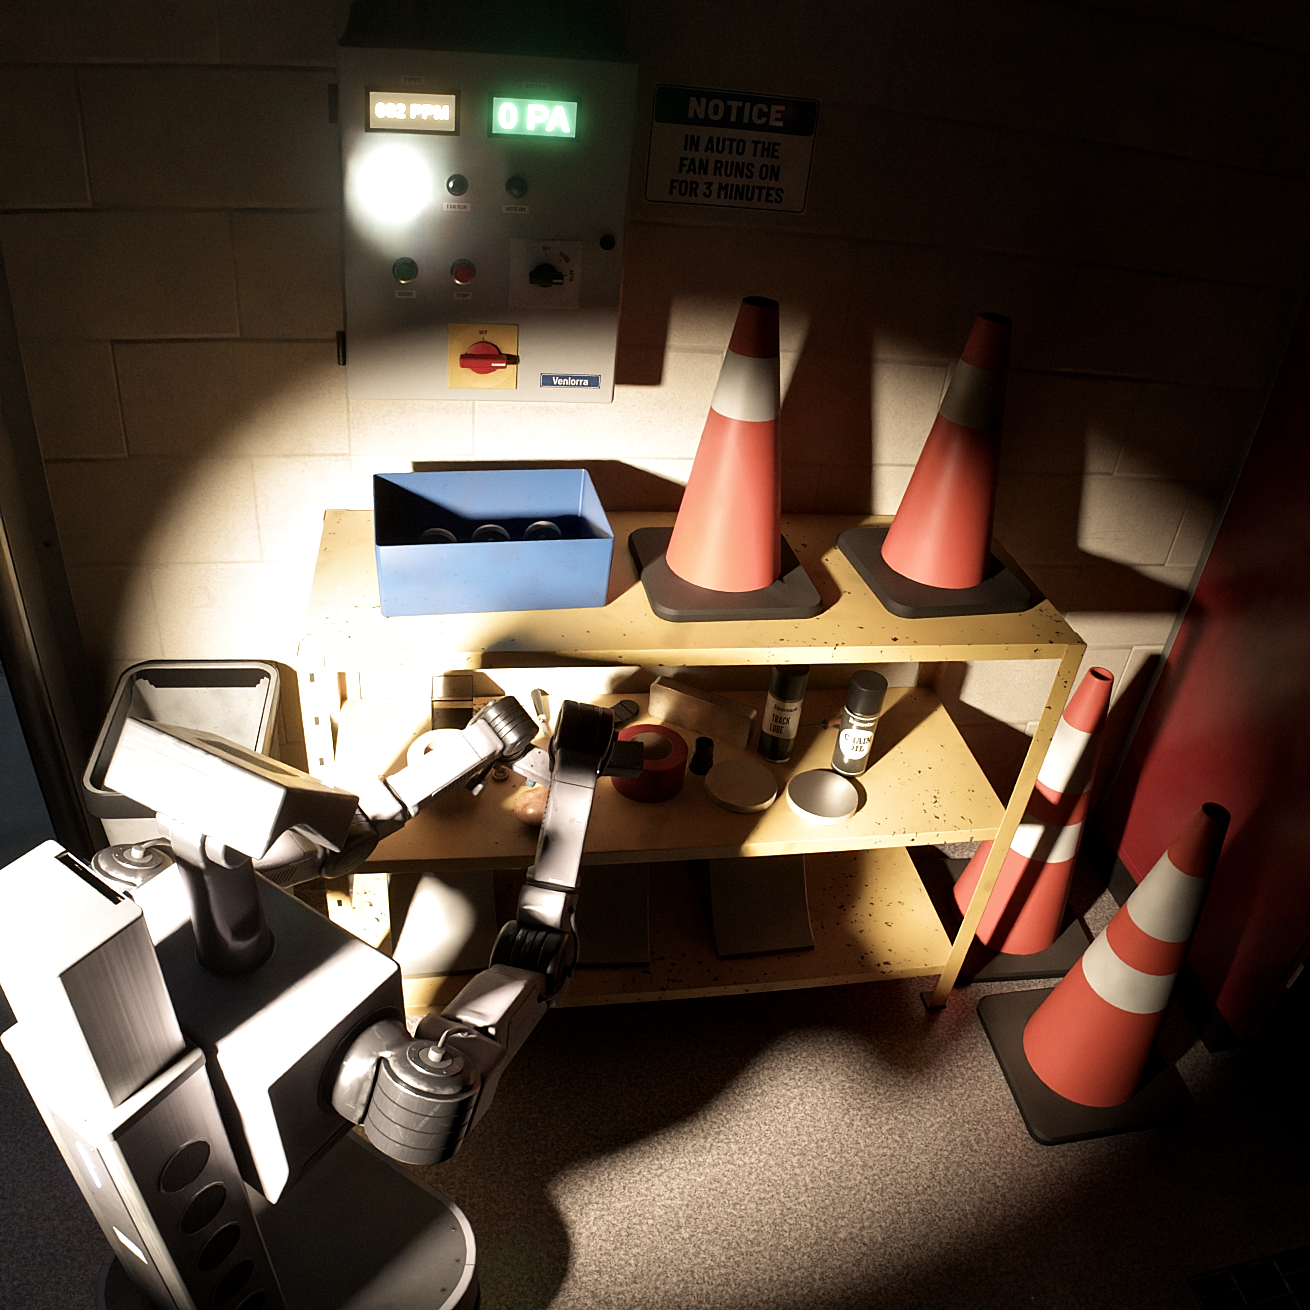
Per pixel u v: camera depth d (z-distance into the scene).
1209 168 1.703
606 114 1.381
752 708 1.994
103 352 1.578
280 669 1.965
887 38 1.512
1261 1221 1.807
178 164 1.445
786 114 1.555
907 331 1.795
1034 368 1.876
